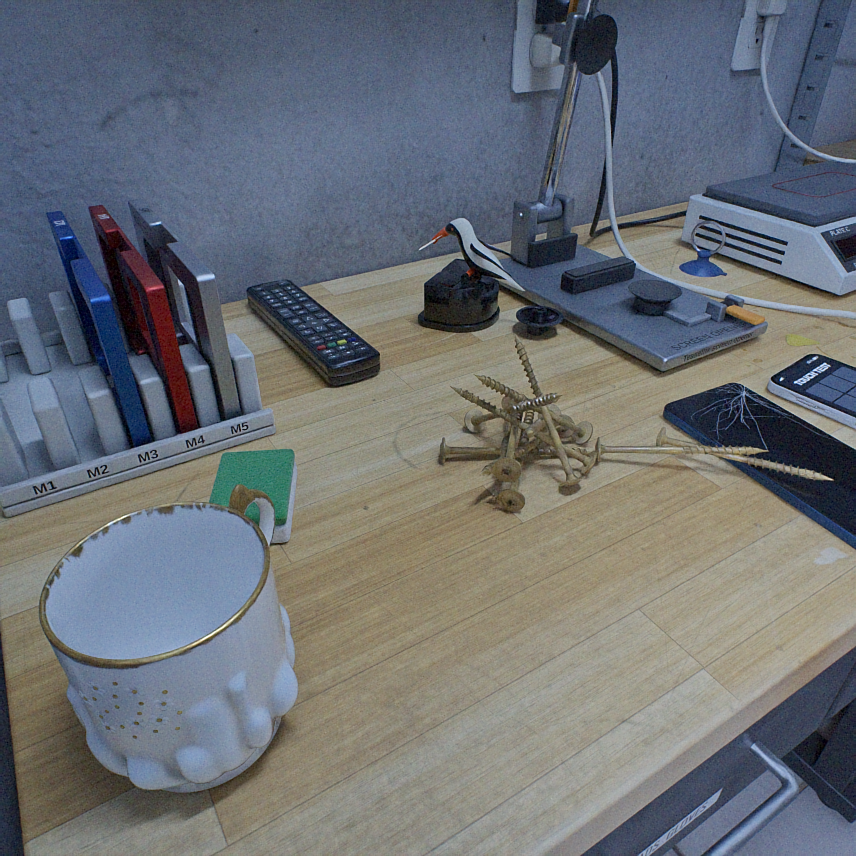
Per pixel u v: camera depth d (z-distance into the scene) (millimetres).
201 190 605
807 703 479
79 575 255
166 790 264
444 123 700
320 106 625
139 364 436
